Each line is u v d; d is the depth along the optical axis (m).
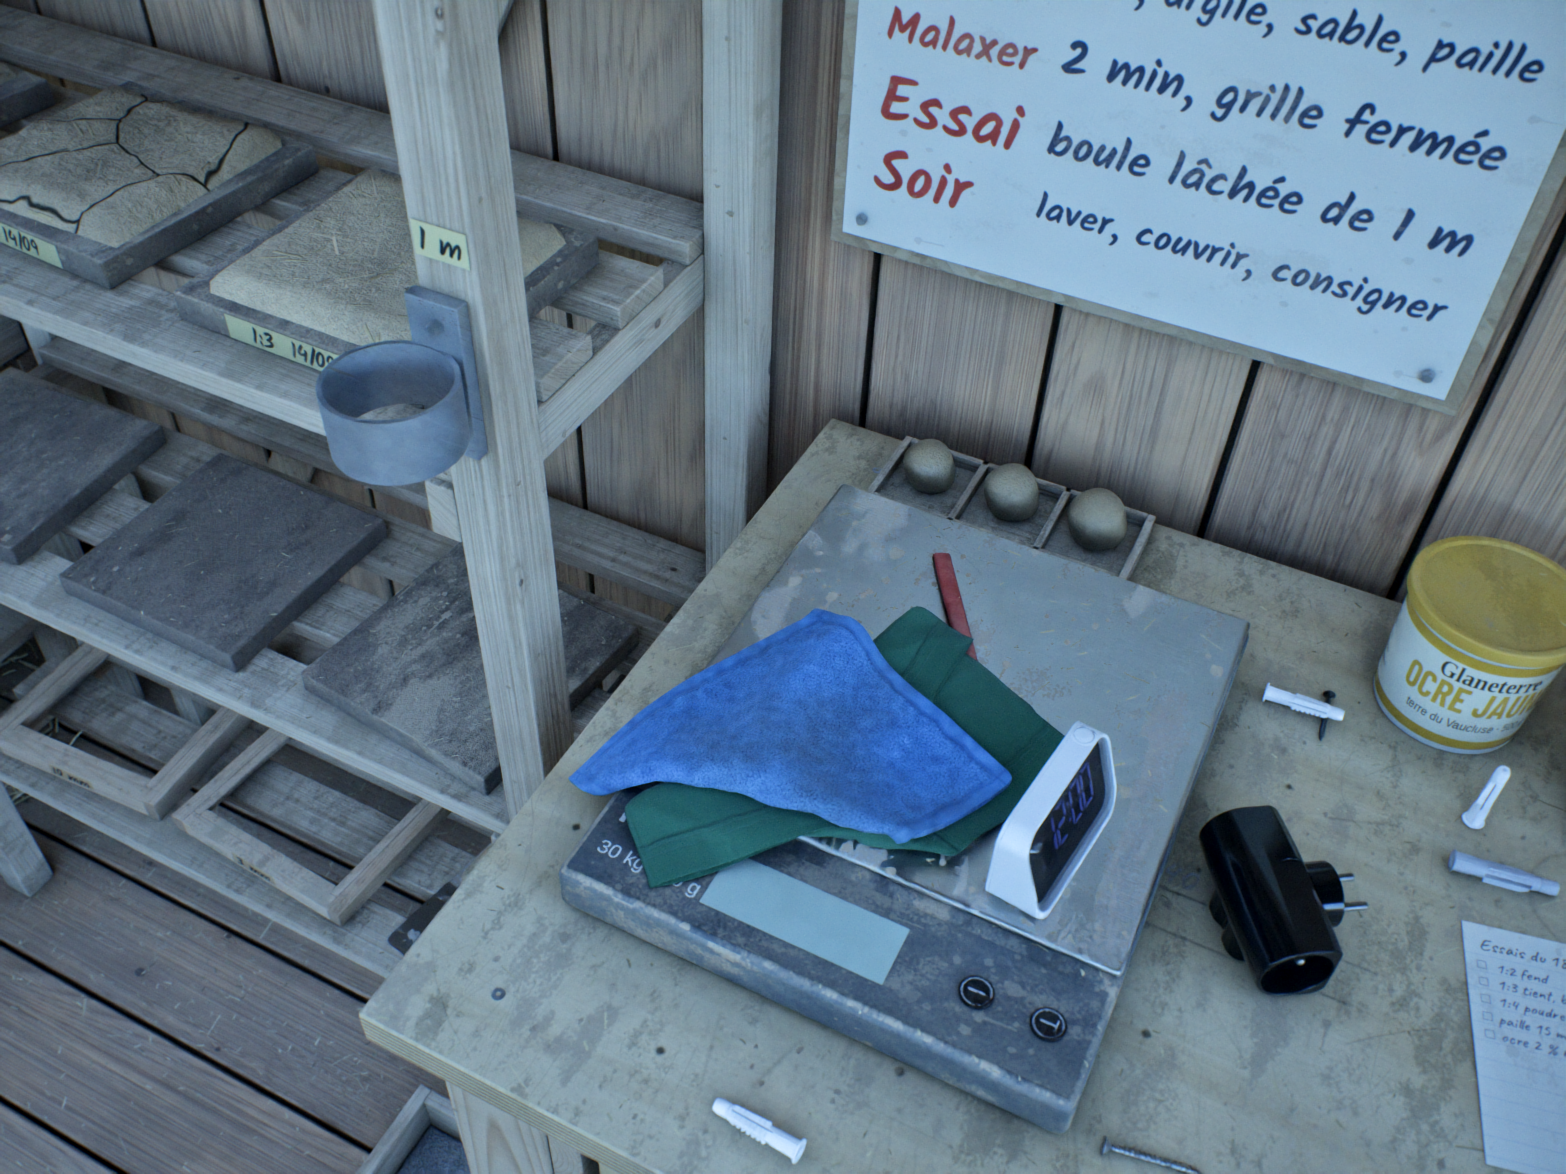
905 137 0.950
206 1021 1.677
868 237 1.014
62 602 1.246
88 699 1.637
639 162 1.095
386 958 1.407
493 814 1.095
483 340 0.748
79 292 0.953
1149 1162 0.708
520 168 1.094
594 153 1.109
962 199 0.960
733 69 0.935
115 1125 1.584
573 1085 0.729
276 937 1.761
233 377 0.890
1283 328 0.912
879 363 1.110
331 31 1.155
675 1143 0.708
